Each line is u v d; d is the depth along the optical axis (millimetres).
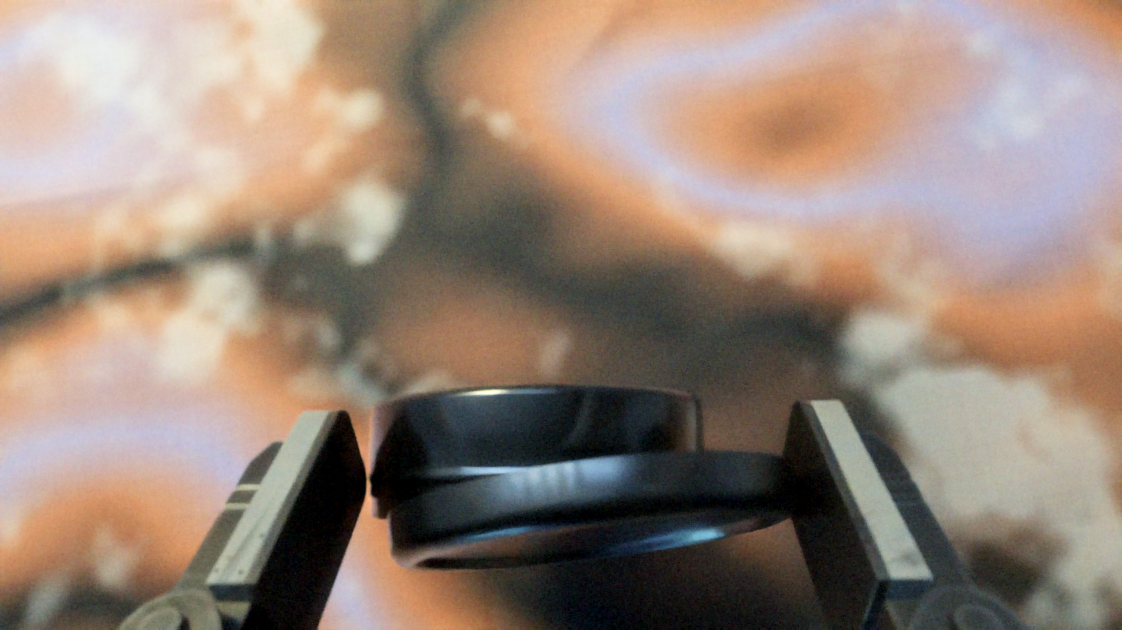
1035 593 180
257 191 213
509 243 205
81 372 207
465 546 87
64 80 224
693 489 83
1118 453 185
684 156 206
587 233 204
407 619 189
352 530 116
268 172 214
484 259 205
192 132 218
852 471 94
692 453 85
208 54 222
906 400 191
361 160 212
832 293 197
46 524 200
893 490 95
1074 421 187
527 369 199
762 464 91
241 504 99
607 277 202
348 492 114
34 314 211
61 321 210
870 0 211
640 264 202
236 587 83
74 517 200
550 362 198
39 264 213
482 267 204
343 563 193
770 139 205
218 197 213
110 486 200
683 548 188
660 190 205
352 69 218
